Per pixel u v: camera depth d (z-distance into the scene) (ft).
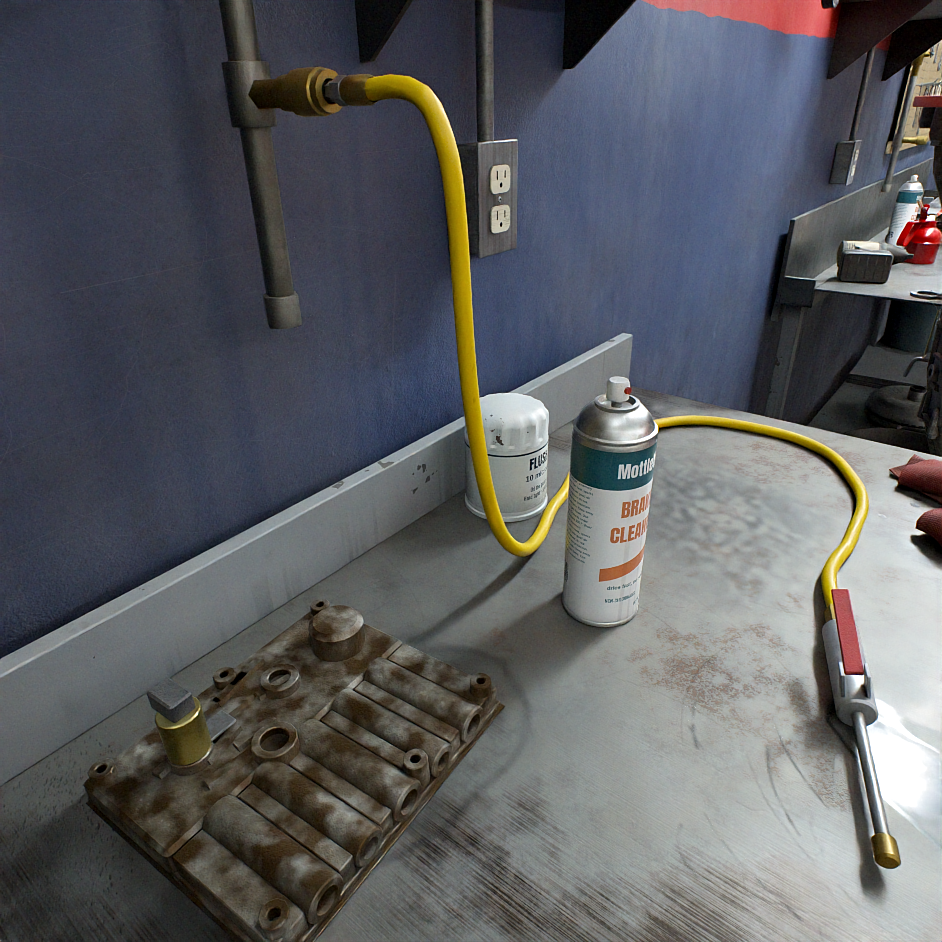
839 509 2.399
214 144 1.715
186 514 1.952
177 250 1.717
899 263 6.441
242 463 2.055
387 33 1.892
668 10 3.268
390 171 2.191
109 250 1.590
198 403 1.883
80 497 1.698
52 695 1.514
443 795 1.440
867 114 6.889
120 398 1.708
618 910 1.228
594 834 1.356
